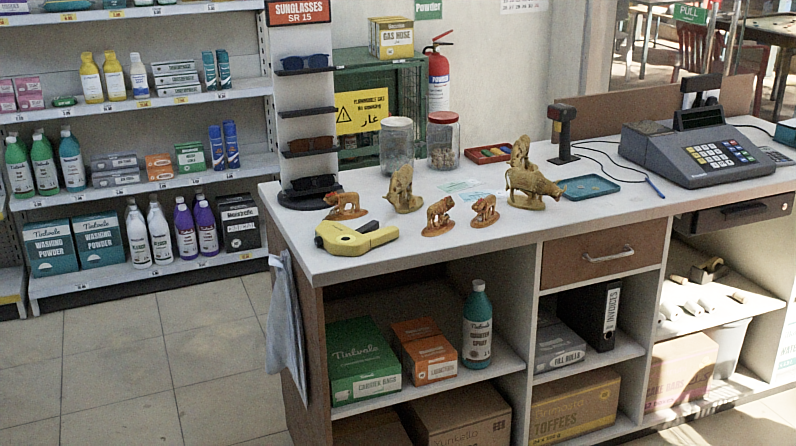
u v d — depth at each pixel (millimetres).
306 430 2265
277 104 2035
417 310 2458
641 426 2484
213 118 3576
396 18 3507
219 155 3464
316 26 1992
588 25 3850
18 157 3144
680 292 2603
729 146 2334
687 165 2233
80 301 3387
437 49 3797
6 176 3376
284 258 2027
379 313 2443
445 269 2653
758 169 2271
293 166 2122
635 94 2644
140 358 3034
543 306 2481
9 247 3450
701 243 2877
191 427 2647
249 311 3355
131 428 2646
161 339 3158
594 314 2328
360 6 3690
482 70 4086
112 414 2717
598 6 3800
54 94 3271
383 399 2039
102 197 3310
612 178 2294
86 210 3517
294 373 2167
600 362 2301
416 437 2283
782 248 2517
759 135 2657
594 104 2593
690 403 2582
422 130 3643
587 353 2345
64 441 2589
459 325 2372
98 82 3148
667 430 2605
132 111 3423
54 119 3310
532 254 2041
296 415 2399
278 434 2608
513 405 2315
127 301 3448
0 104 3034
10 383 2893
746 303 2532
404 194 2143
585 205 2110
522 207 2089
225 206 3538
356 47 3742
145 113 3448
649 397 2497
